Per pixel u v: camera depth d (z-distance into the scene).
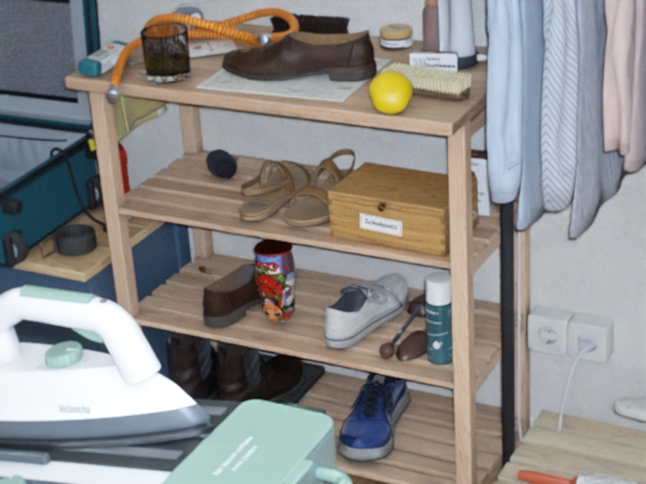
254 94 2.603
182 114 3.128
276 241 2.919
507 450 2.794
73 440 1.387
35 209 3.039
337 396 3.176
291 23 2.808
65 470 1.364
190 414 1.353
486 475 2.883
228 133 3.140
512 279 2.639
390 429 2.975
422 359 2.804
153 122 3.221
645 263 2.813
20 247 2.962
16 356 1.439
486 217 2.776
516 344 2.981
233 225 2.812
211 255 3.273
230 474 1.277
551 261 2.906
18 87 3.301
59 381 1.383
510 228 2.593
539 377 3.034
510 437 2.781
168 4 3.072
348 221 2.704
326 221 2.791
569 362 2.985
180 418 1.354
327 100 2.553
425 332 2.850
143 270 3.166
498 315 2.955
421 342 2.826
